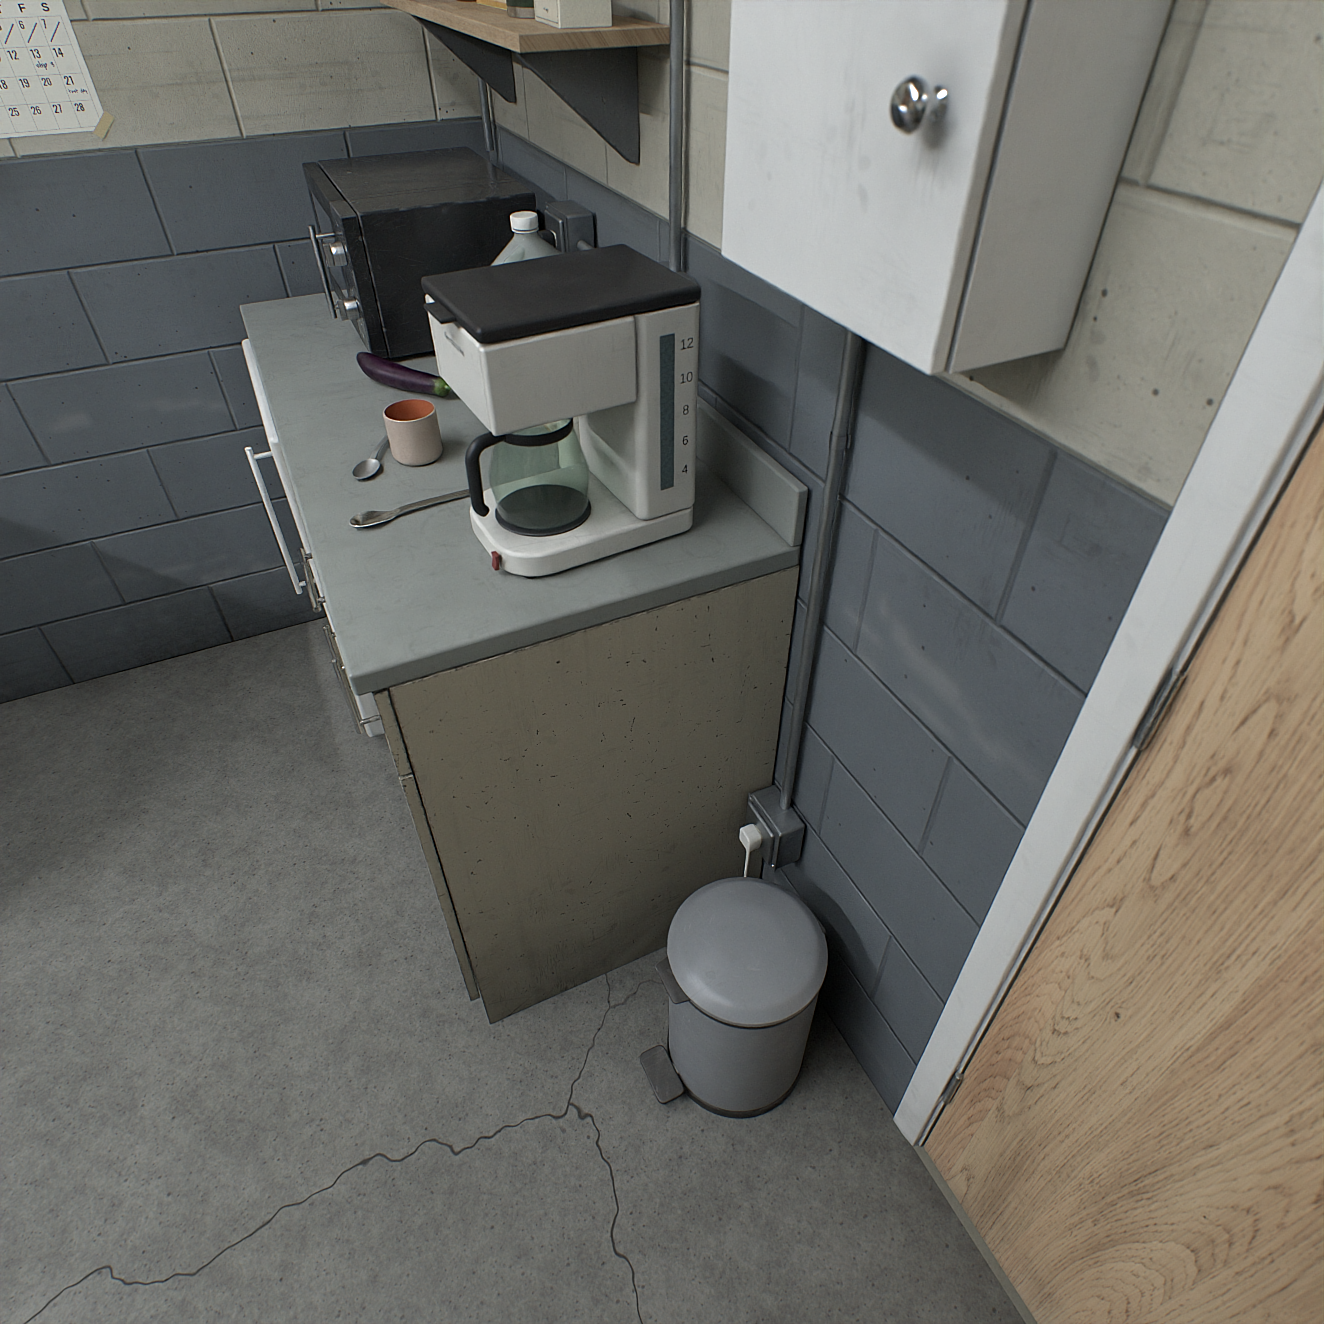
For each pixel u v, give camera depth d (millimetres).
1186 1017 813
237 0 1616
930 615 973
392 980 1655
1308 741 627
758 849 1496
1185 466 640
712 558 1151
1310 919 667
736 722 1357
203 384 1988
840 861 1368
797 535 1160
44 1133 1448
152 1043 1563
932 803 1080
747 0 723
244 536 2250
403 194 1558
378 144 1855
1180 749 731
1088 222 632
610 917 1547
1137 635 718
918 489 928
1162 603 687
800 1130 1451
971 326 643
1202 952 773
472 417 1471
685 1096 1493
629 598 1094
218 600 2326
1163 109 579
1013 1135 1156
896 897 1235
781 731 1428
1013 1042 1091
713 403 1307
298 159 1808
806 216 736
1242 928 726
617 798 1340
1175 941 798
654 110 1211
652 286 973
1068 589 777
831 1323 1252
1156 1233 944
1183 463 640
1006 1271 1285
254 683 2291
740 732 1378
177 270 1832
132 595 2214
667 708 1260
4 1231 1340
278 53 1689
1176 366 623
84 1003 1620
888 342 687
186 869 1847
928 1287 1285
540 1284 1288
